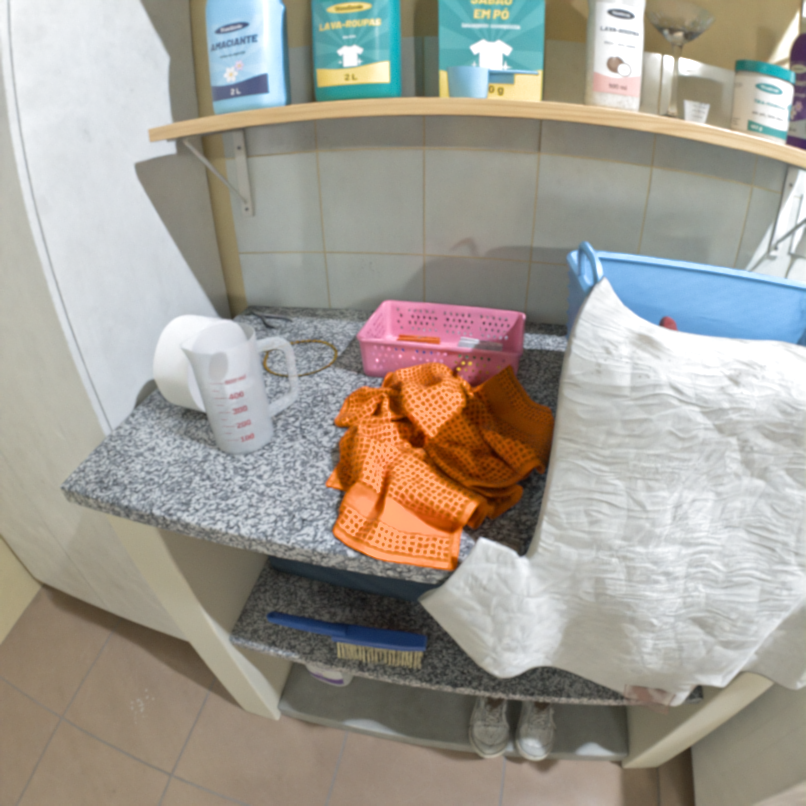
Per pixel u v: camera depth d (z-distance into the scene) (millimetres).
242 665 829
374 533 447
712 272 563
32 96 400
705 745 793
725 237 714
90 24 442
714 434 315
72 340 570
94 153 538
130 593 1004
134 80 569
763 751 584
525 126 693
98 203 571
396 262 878
